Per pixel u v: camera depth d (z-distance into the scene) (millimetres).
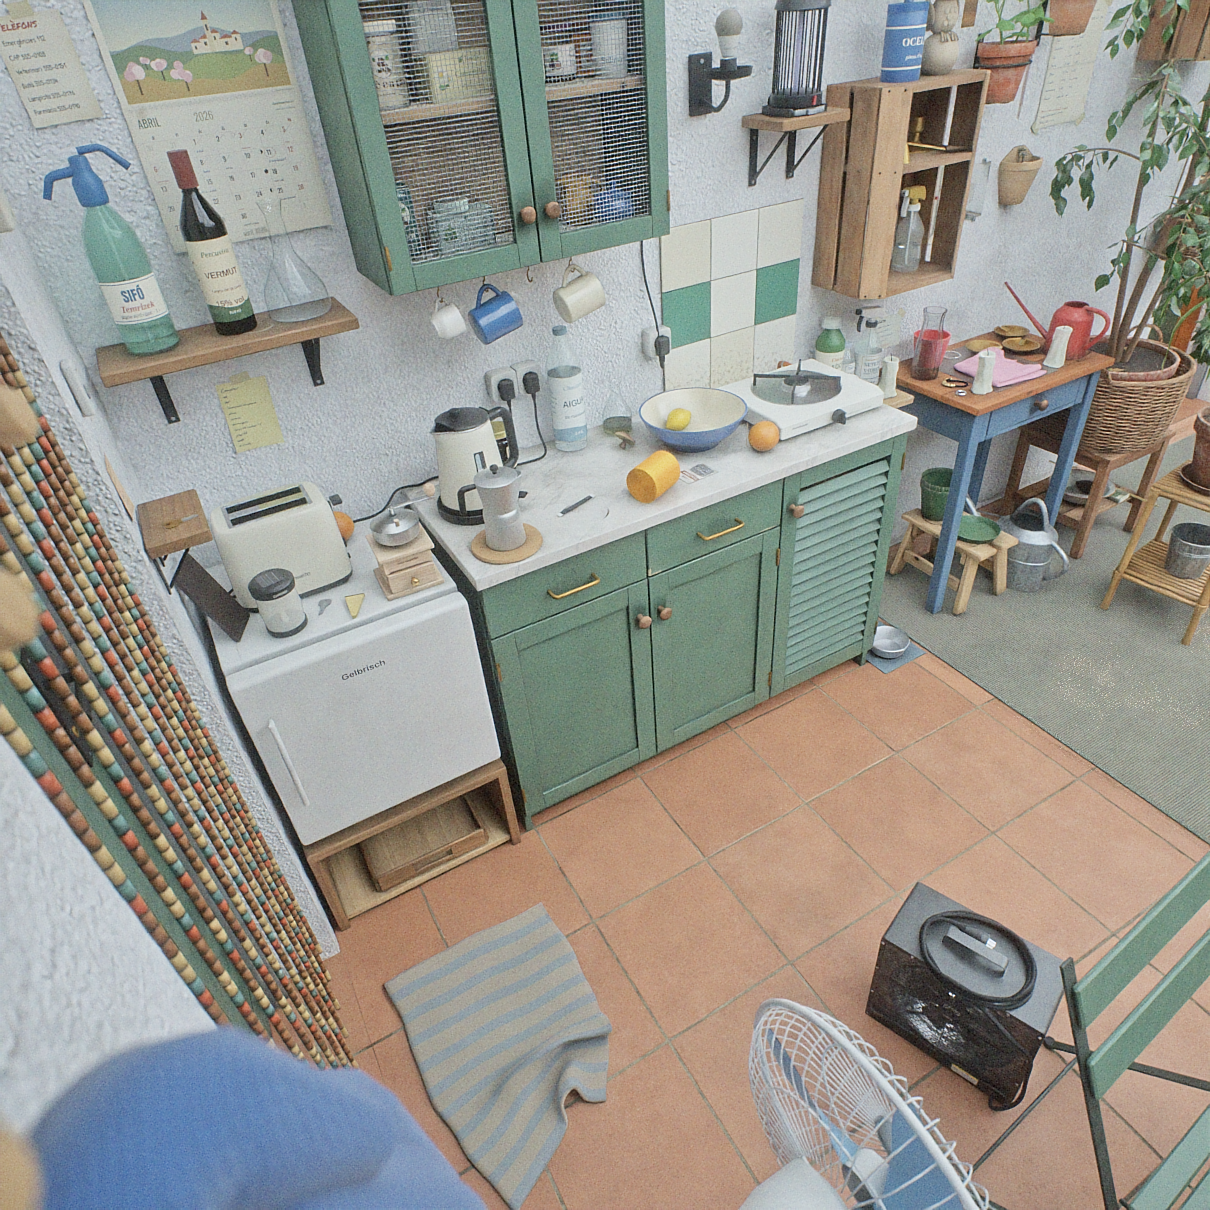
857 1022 1746
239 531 1586
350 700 1658
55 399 1113
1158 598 2778
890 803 2192
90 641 1300
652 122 1606
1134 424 2782
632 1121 1627
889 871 2029
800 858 2077
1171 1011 1102
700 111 1889
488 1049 1752
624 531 1790
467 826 2178
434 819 2205
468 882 2094
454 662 1743
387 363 1838
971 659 2608
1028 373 2458
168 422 1669
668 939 1929
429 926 2003
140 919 658
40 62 1315
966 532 2745
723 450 2026
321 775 1718
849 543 2253
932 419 2513
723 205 2057
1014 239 2638
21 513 798
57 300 1484
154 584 1305
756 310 2258
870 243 2094
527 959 1909
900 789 2226
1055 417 2812
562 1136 1605
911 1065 1670
